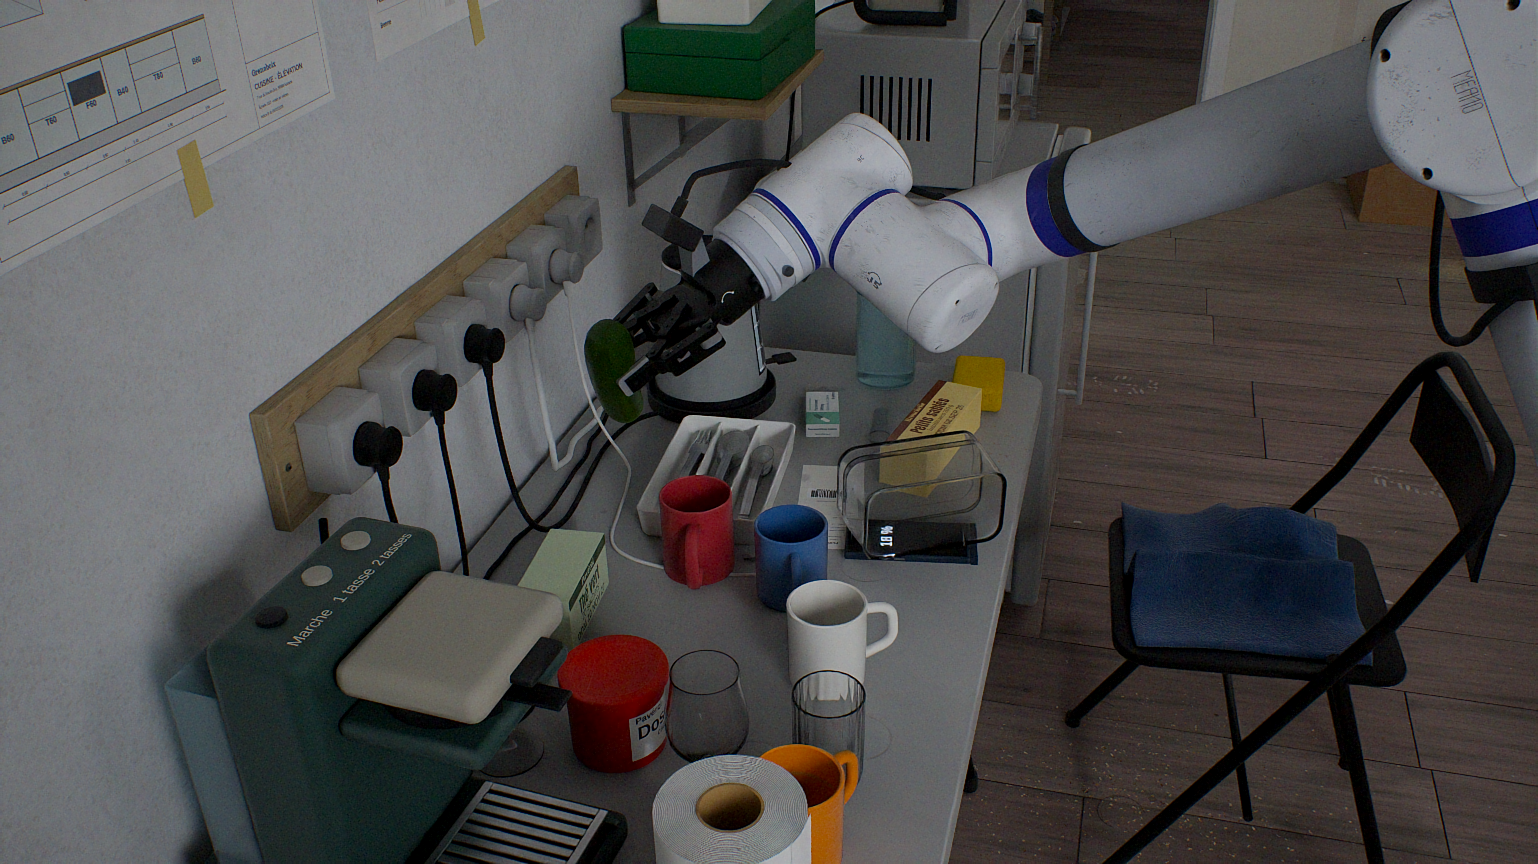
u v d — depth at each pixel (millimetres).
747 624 1451
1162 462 3149
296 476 1215
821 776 1155
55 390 950
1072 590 2714
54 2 908
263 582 1215
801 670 1330
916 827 1190
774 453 1763
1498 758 2276
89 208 960
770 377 1919
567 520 1628
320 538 1263
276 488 1197
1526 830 2134
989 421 1837
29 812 970
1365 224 4477
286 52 1159
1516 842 2113
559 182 1700
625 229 1992
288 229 1192
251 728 969
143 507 1051
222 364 1125
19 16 882
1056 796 2216
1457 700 2406
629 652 1272
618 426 1843
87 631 1007
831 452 1771
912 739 1289
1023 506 2496
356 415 1217
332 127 1240
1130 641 1839
